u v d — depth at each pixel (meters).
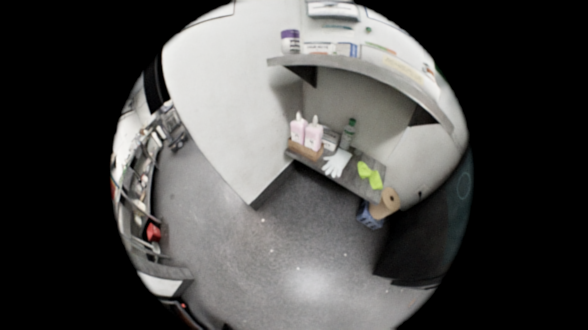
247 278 0.566
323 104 0.594
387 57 0.086
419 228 0.332
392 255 0.445
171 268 0.297
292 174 1.087
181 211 0.848
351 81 0.387
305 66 0.379
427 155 0.300
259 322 0.312
